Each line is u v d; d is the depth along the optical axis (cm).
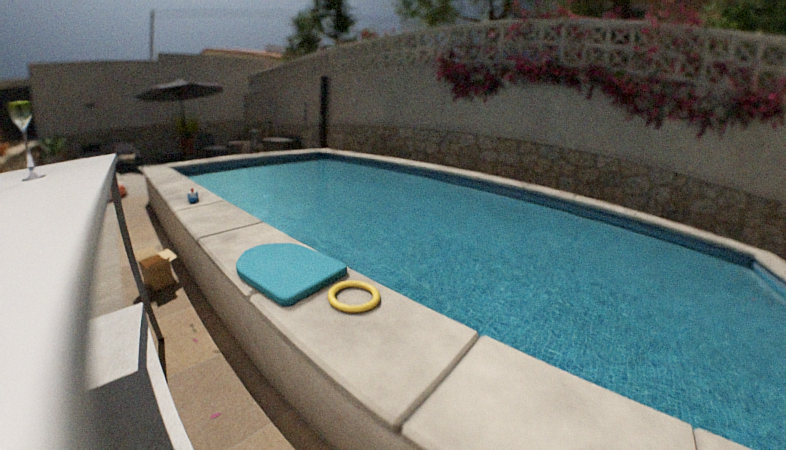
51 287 8.6
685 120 219.0
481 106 392.4
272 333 81.3
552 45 280.1
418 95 457.6
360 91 539.2
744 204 189.5
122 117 734.4
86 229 15.6
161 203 214.8
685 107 214.9
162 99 725.8
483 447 39.9
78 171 43.0
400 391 51.7
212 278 121.5
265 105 797.8
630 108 259.9
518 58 334.8
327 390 66.3
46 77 503.0
